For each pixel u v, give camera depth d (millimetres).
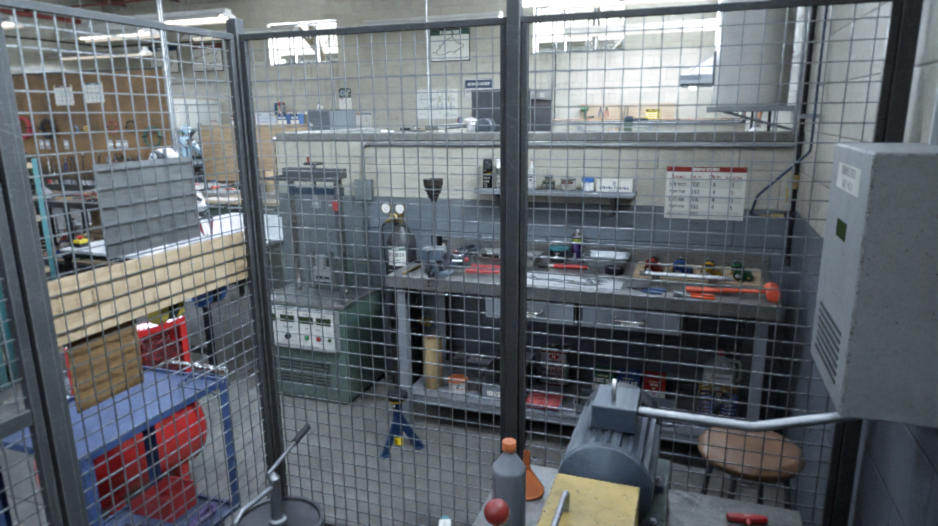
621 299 2969
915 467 1394
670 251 3514
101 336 1790
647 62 10793
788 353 3202
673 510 1687
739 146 3274
